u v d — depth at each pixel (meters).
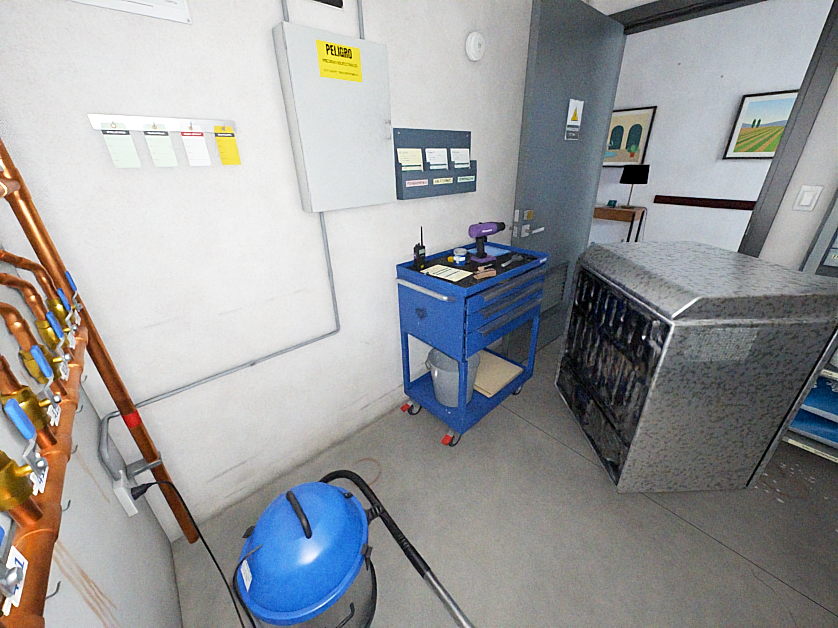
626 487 1.410
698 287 1.126
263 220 1.180
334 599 0.826
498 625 1.060
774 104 2.906
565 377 1.968
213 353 1.201
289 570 0.798
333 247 1.394
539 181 1.837
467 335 1.398
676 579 1.166
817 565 1.198
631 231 3.753
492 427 1.831
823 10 2.591
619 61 2.108
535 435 1.774
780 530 1.310
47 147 0.806
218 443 1.314
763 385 1.193
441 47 1.453
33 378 0.708
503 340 2.173
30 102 0.770
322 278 1.402
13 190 0.711
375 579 1.103
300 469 1.605
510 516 1.379
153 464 1.114
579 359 1.783
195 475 1.291
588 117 1.983
